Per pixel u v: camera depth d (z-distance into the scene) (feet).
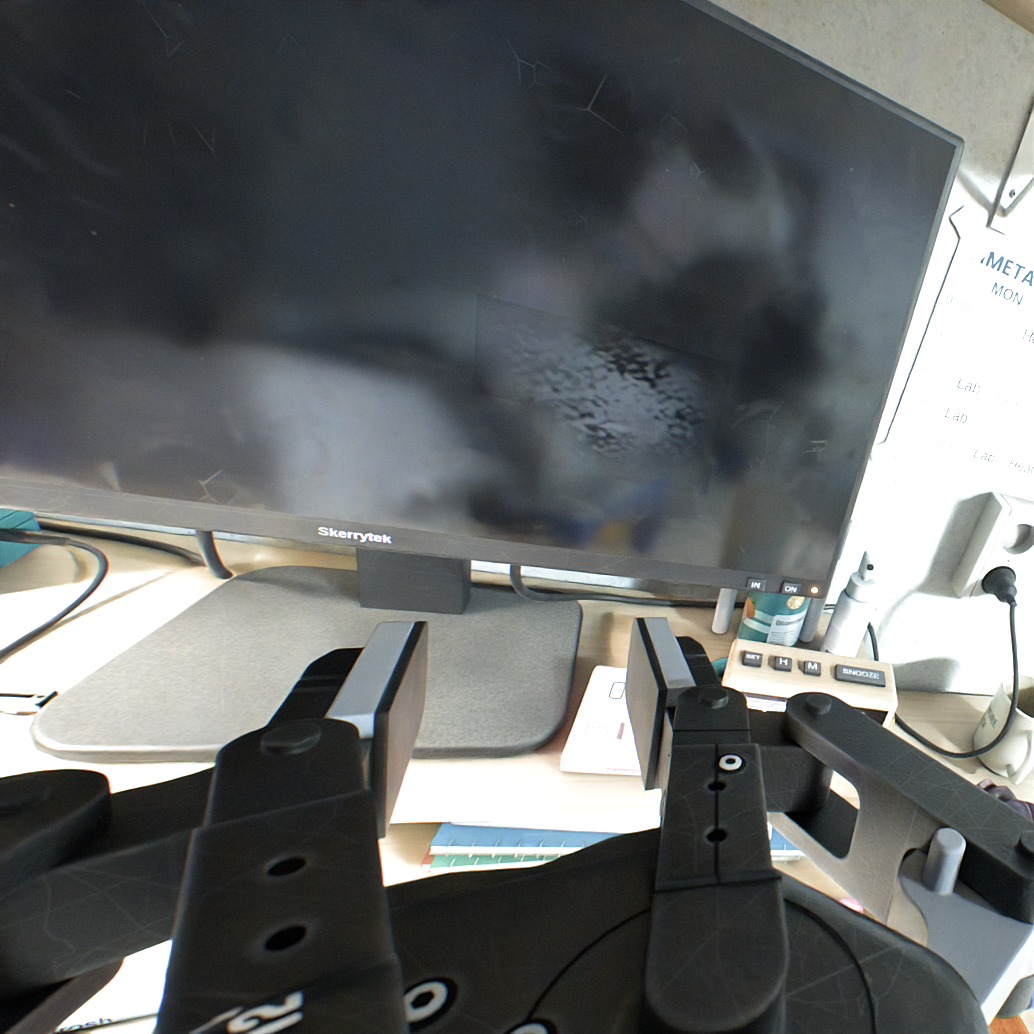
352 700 0.276
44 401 0.822
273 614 1.202
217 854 0.172
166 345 0.836
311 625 1.212
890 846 0.302
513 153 0.863
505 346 0.969
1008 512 1.868
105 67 0.708
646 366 1.052
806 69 0.931
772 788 0.343
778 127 0.954
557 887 0.206
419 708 0.360
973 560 1.966
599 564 1.194
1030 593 2.256
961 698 2.376
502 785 1.116
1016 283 1.593
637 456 1.119
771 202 0.999
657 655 0.382
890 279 1.123
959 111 1.350
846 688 1.390
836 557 1.377
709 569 1.281
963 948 0.243
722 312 1.053
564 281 0.955
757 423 1.166
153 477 0.899
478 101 0.826
